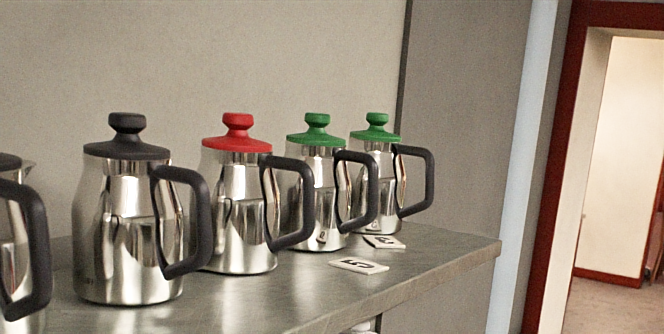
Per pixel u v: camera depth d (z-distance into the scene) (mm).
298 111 1074
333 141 904
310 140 896
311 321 684
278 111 1033
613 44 7908
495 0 1583
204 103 902
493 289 1993
